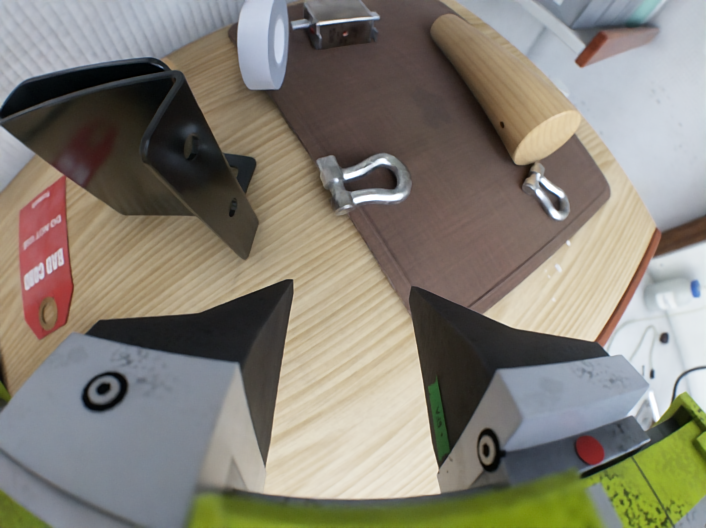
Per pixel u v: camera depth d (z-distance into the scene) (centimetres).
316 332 16.4
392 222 17.8
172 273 16.3
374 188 17.1
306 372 15.8
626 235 20.4
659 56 33.0
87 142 8.5
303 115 19.1
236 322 5.9
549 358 5.1
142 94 6.8
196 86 19.7
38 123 6.5
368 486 14.5
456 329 6.5
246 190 17.7
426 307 8.7
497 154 19.9
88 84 7.1
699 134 34.0
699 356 44.0
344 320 16.6
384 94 20.2
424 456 15.1
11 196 15.9
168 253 16.5
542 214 19.1
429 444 15.3
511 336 6.1
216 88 19.7
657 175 51.4
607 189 20.8
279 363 8.0
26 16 7.6
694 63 25.7
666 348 50.9
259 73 15.6
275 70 16.9
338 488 14.3
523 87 15.3
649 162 52.0
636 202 21.7
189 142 9.6
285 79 19.8
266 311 6.8
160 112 6.0
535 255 18.3
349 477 14.5
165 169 7.0
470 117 20.5
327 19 18.2
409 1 24.4
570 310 18.1
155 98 7.1
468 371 5.5
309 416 15.2
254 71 15.4
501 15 43.1
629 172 59.7
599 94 55.0
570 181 20.3
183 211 16.3
